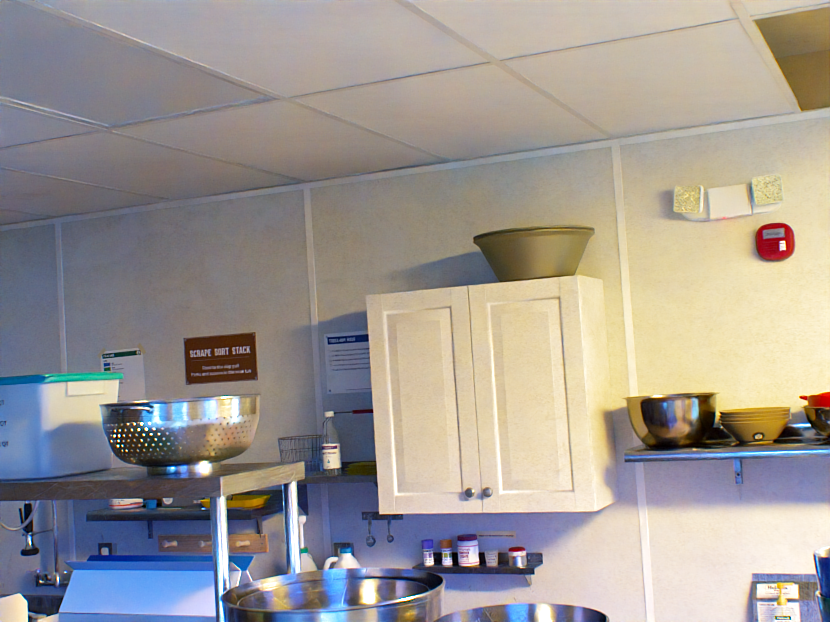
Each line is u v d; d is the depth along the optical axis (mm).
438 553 4299
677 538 3956
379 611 1438
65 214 5006
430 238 4355
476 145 4056
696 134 3969
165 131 3530
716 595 3899
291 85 3079
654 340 4008
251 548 4605
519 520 4183
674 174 3998
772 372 3849
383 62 2911
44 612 4964
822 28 3552
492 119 3652
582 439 3771
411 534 4349
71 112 3237
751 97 3573
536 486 3834
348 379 4471
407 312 4041
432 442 3982
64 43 2603
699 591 3922
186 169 4159
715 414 3760
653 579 3985
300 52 2777
